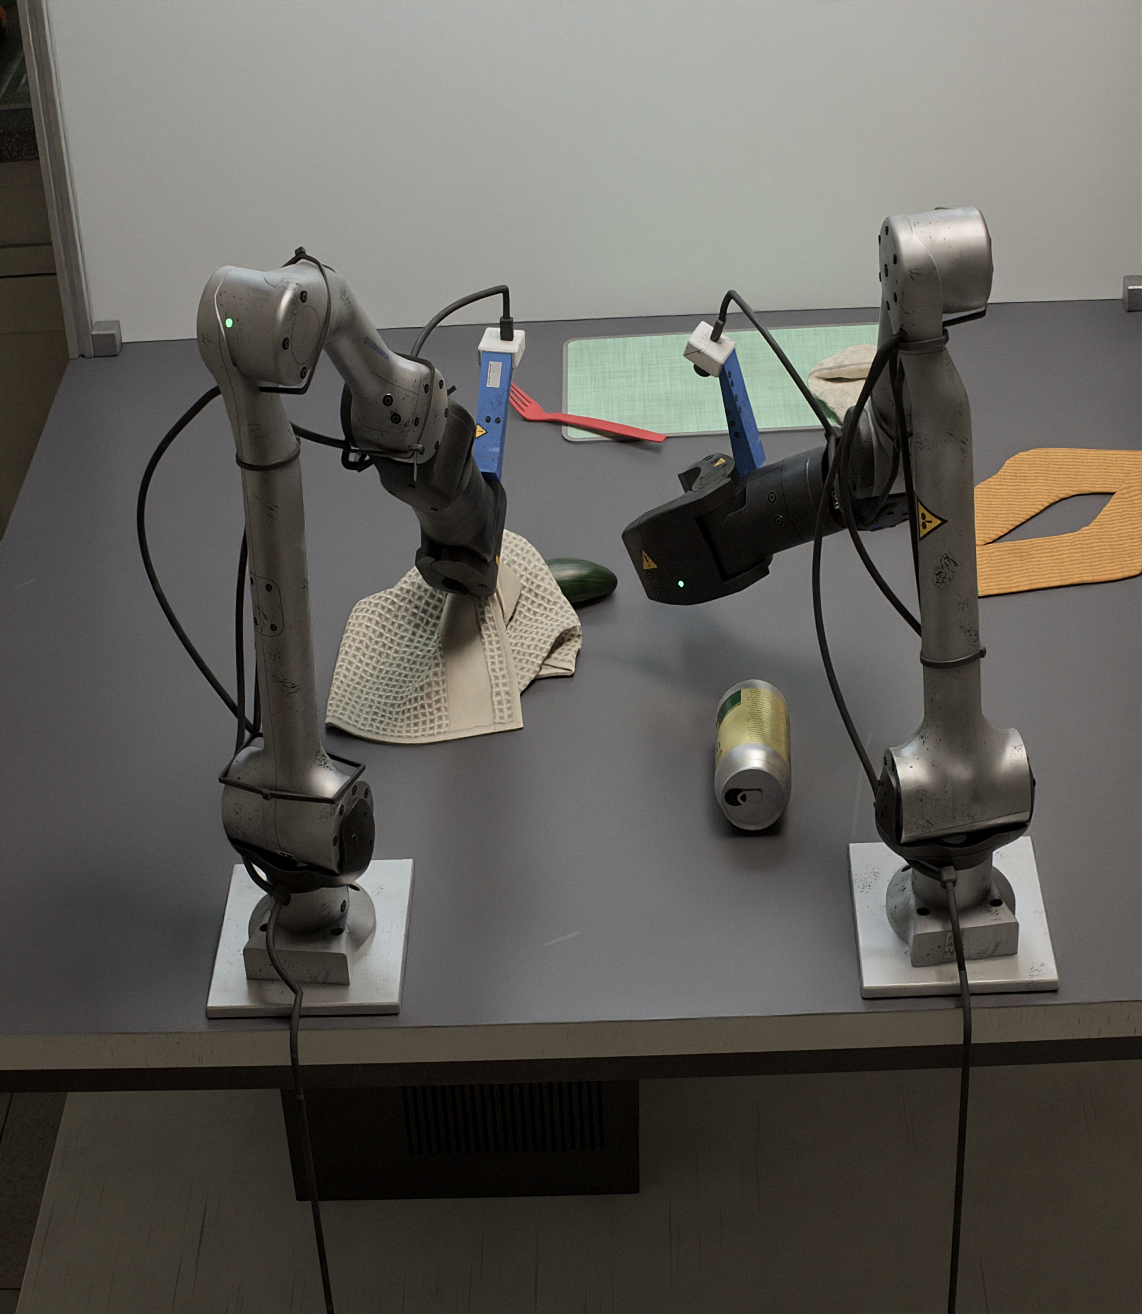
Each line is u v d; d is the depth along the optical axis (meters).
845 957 1.837
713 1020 1.797
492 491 2.042
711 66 2.515
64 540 2.368
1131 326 2.586
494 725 2.085
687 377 2.543
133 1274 2.328
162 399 2.579
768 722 1.962
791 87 2.524
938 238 1.667
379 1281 2.307
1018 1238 2.301
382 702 2.116
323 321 1.655
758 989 1.816
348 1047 1.817
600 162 2.571
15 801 2.046
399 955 1.851
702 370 2.016
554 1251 2.325
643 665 2.149
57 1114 2.838
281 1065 1.841
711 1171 2.395
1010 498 2.320
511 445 2.459
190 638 2.222
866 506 1.926
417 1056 1.820
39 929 1.914
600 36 2.501
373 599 2.175
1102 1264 2.268
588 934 1.875
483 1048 1.815
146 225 2.615
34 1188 2.745
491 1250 2.331
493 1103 2.320
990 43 2.494
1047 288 2.631
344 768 2.057
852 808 1.976
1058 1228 2.307
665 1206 2.363
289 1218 2.376
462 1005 1.820
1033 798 1.792
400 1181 2.375
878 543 2.281
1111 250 2.607
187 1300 2.299
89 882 1.956
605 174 2.577
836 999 1.802
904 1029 1.798
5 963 1.884
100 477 2.459
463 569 2.045
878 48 2.501
